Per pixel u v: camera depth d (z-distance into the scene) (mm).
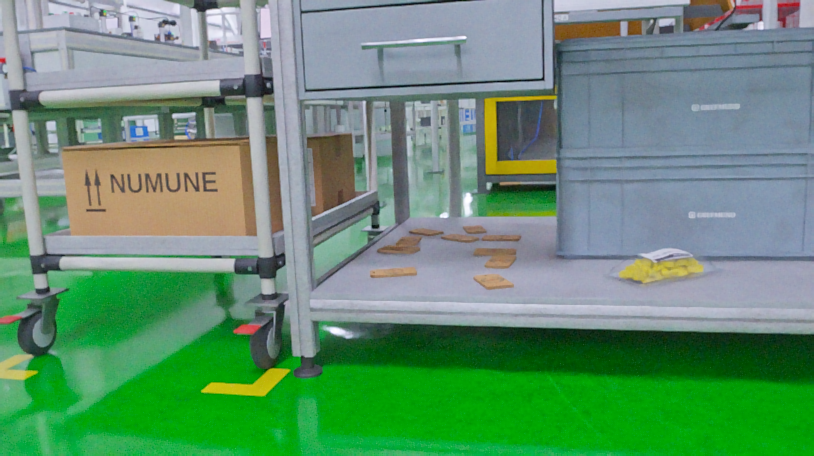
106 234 1457
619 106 1318
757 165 1282
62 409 1137
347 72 1133
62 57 2889
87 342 1487
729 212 1307
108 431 1050
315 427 1041
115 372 1301
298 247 1204
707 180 1306
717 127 1286
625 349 1318
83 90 1313
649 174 1328
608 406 1071
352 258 1552
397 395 1149
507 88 1084
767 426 978
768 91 1256
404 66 1111
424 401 1120
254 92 1231
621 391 1125
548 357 1294
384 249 1544
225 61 1268
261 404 1133
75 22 2963
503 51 1073
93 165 1436
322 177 1705
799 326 1044
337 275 1339
